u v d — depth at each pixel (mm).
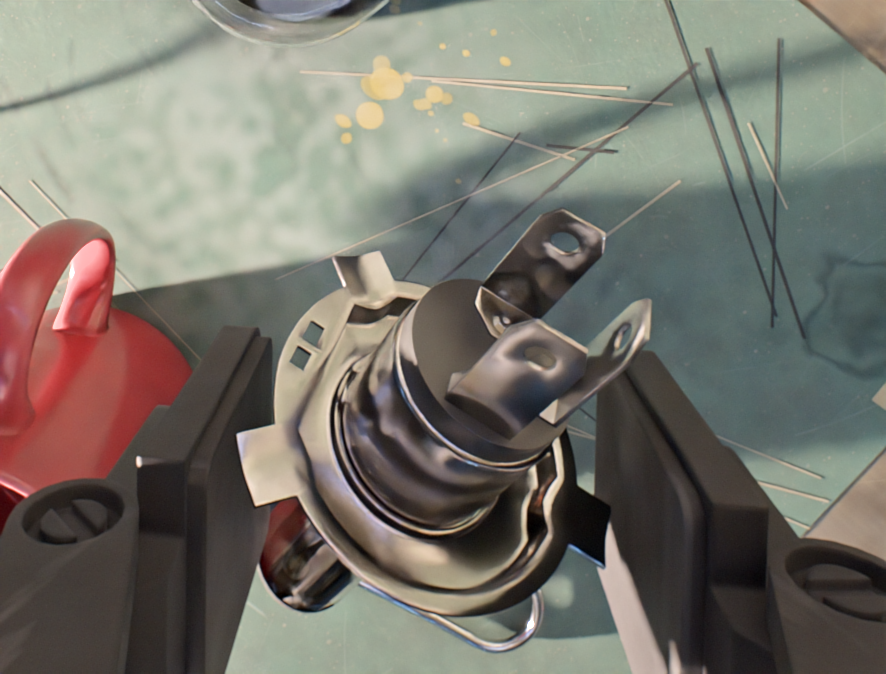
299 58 266
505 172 265
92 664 58
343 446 101
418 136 265
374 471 97
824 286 262
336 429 103
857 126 259
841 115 259
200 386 98
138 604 74
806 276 262
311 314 110
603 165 263
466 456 88
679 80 261
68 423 200
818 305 263
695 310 264
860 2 258
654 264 264
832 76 259
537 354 97
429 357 91
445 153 265
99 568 68
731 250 263
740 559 75
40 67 270
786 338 264
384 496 97
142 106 269
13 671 57
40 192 272
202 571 83
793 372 264
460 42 263
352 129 266
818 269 262
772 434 265
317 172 267
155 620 75
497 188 265
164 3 267
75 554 70
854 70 259
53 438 192
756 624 71
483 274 267
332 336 109
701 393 266
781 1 258
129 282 272
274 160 268
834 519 266
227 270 270
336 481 99
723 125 261
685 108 261
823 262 262
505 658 273
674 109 262
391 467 95
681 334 265
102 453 199
